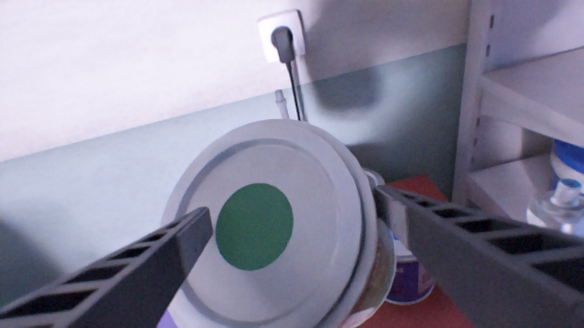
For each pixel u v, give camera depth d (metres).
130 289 0.070
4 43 0.511
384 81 0.622
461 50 0.603
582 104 0.431
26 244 0.759
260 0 0.517
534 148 0.720
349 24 0.553
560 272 0.054
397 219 0.109
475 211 0.085
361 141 0.697
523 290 0.051
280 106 0.454
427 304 0.451
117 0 0.494
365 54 0.587
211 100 0.605
